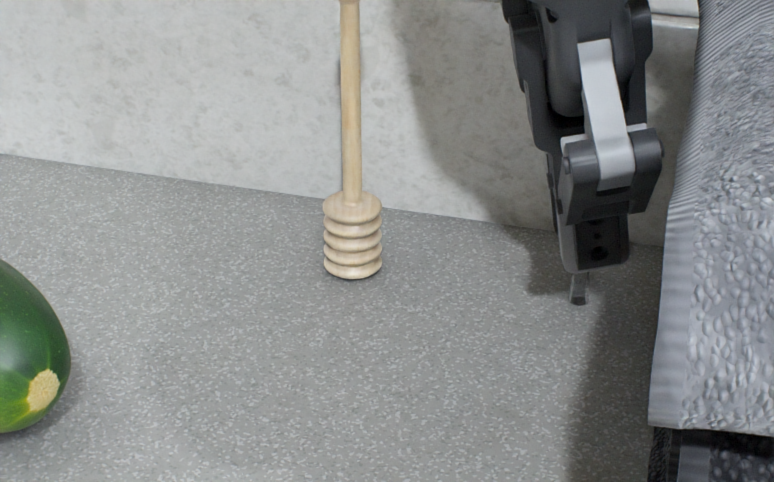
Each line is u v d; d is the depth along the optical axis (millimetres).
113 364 497
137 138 613
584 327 518
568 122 463
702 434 319
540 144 464
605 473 453
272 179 606
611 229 493
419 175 588
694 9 527
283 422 472
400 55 564
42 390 445
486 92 563
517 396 485
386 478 450
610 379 493
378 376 493
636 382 492
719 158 319
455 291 537
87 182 601
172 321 519
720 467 316
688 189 313
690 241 296
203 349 505
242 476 450
